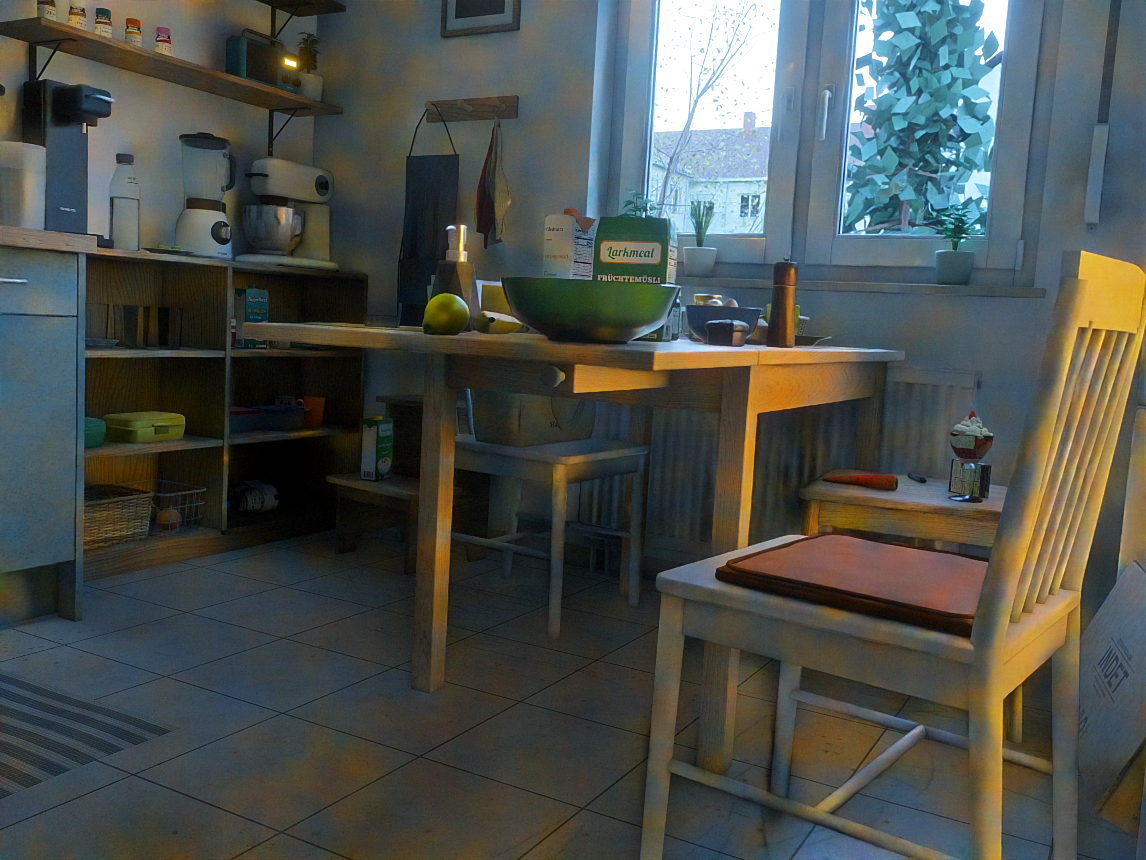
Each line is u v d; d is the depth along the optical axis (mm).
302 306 3784
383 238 3629
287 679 2171
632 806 1687
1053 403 1065
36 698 1991
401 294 3509
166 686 2097
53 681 2092
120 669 2178
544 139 3287
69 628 2426
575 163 3237
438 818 1611
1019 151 2708
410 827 1578
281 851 1490
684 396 1828
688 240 3176
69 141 2795
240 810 1603
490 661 2353
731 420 1772
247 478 3634
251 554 3230
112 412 3141
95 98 2689
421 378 3584
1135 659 1445
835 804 1283
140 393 3220
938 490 2270
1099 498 1382
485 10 3350
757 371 1778
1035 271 2722
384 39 3575
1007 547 1093
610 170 3312
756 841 1596
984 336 2680
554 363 1567
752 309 1893
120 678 2127
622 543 2964
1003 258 2741
